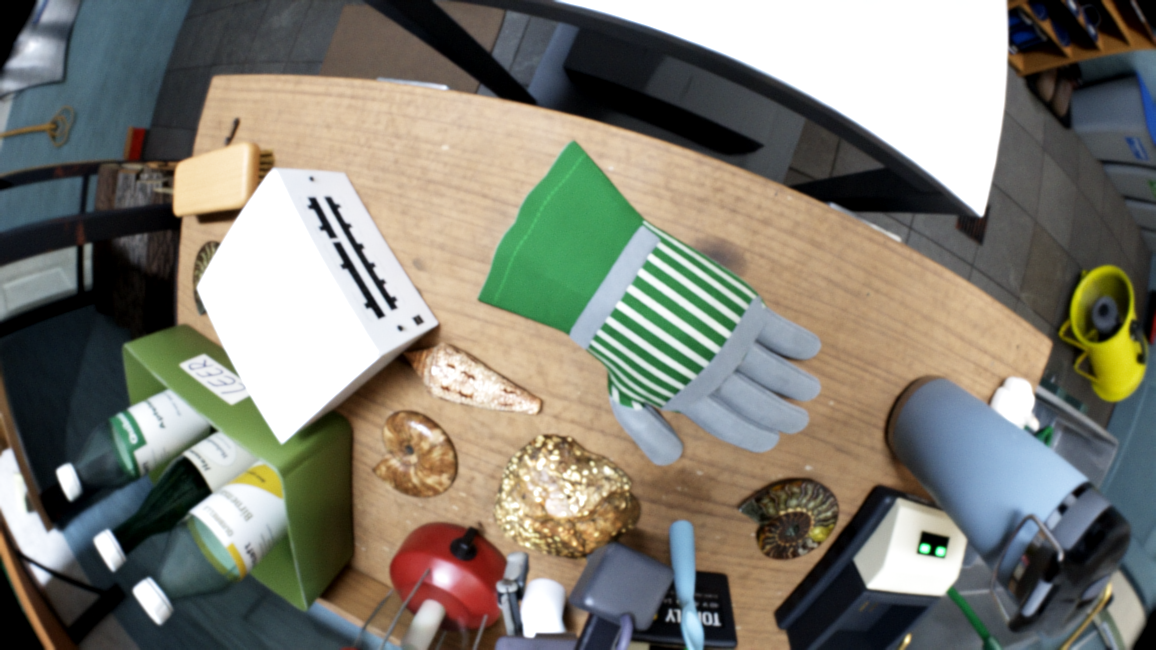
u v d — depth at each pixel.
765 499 0.320
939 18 0.203
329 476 0.337
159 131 1.262
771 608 0.363
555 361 0.331
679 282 0.259
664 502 0.346
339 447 0.349
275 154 0.324
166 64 1.176
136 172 0.487
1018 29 0.633
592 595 0.113
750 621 0.370
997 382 0.285
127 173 0.460
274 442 0.288
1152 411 0.586
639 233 0.263
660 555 0.360
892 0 0.209
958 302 0.279
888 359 0.298
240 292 0.257
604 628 0.122
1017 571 0.112
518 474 0.327
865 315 0.294
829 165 1.026
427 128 0.304
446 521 0.380
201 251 0.343
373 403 0.361
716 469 0.335
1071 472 0.113
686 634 0.223
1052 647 0.295
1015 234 0.951
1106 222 0.810
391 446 0.355
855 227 0.282
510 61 1.069
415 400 0.354
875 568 0.272
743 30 0.237
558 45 0.847
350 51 1.097
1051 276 0.944
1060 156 0.829
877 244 0.281
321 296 0.247
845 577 0.300
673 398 0.280
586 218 0.272
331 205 0.280
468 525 0.377
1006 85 0.831
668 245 0.266
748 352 0.280
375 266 0.295
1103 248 0.842
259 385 0.272
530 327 0.328
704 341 0.260
